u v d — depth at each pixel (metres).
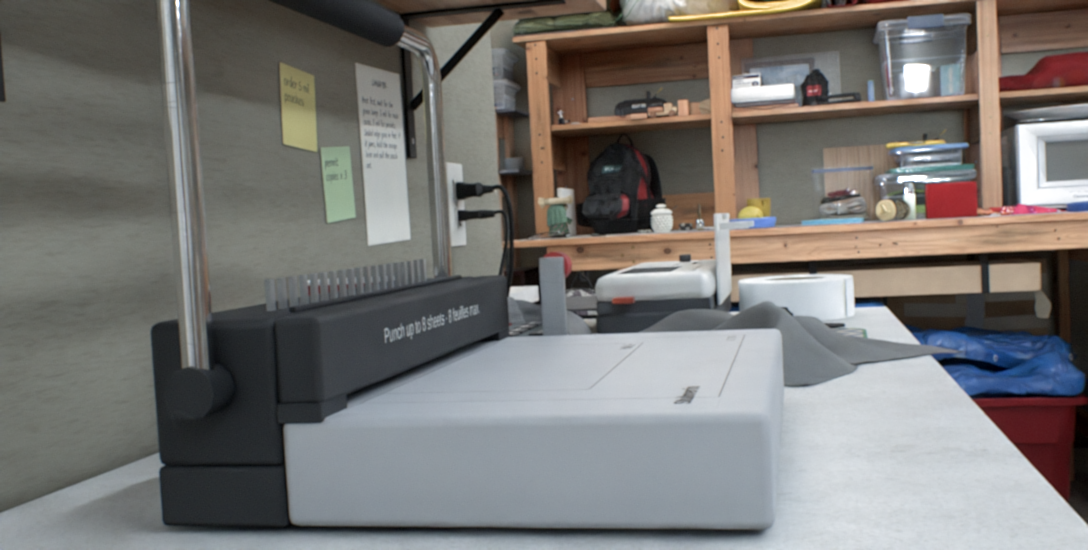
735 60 4.426
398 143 1.354
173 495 0.570
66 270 0.733
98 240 0.768
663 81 4.496
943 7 3.950
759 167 4.454
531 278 4.479
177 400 0.541
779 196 4.444
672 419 0.511
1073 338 4.239
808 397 0.885
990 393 3.640
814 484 0.604
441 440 0.536
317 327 0.548
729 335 0.827
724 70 4.053
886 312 1.551
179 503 0.569
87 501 0.658
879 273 3.707
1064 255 4.105
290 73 1.070
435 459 0.537
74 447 0.734
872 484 0.597
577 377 0.647
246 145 0.981
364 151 1.246
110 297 0.779
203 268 0.542
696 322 1.177
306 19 1.113
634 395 0.570
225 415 0.560
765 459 0.503
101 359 0.766
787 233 3.695
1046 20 4.166
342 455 0.548
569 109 4.586
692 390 0.576
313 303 0.609
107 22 0.788
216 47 0.936
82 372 0.746
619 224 4.255
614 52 4.530
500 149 4.683
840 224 3.708
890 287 3.702
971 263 3.763
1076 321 4.233
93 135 0.767
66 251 0.734
